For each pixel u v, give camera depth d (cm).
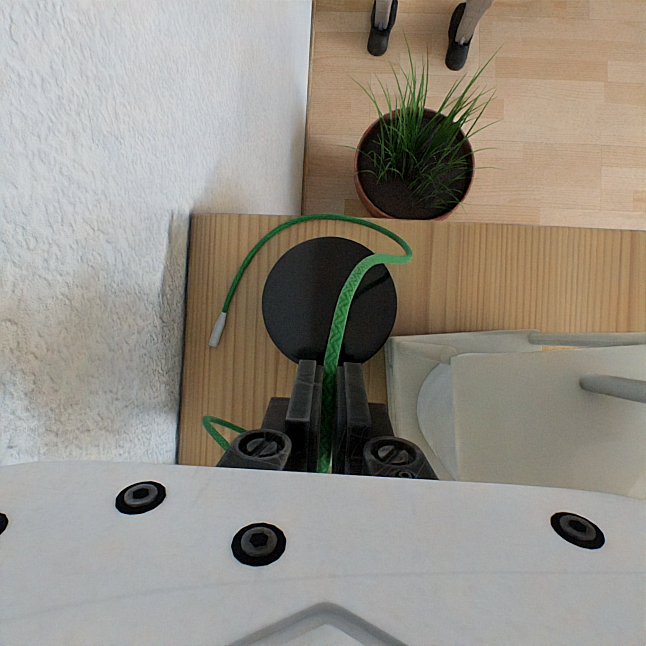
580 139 116.3
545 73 117.4
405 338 24.7
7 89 13.5
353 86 119.0
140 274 23.6
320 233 30.1
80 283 18.1
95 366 19.5
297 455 8.7
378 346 24.7
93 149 18.5
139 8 21.8
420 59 118.7
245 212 48.9
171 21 25.8
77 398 18.2
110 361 20.8
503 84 117.6
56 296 16.5
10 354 14.2
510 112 117.3
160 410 27.2
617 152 115.9
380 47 116.0
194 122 30.8
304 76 106.7
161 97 25.1
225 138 39.1
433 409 19.9
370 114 118.5
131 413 23.2
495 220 116.2
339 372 11.6
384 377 29.6
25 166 14.5
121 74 20.4
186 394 29.9
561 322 29.3
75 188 17.4
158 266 26.0
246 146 47.7
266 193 61.7
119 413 21.9
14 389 14.5
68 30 16.3
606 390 11.5
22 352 14.8
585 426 11.9
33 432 15.5
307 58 112.1
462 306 29.6
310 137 118.7
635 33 117.1
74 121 17.1
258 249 29.9
